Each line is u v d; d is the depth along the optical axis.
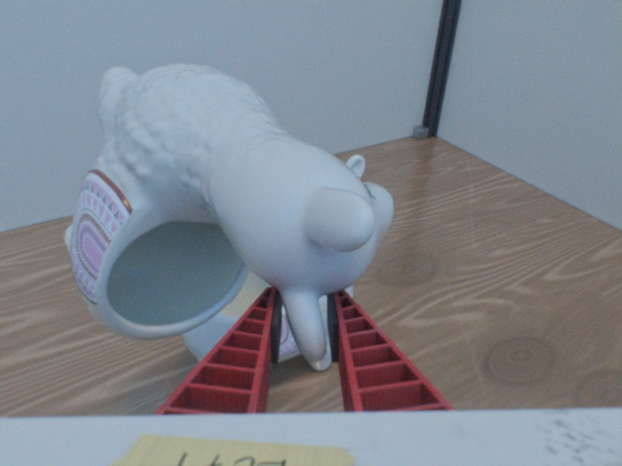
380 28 0.730
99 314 0.227
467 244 0.608
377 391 0.111
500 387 0.432
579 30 0.628
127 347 0.449
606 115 0.627
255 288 0.445
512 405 0.417
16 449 0.061
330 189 0.138
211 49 0.612
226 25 0.608
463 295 0.529
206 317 0.255
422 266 0.567
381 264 0.567
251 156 0.159
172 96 0.192
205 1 0.582
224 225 0.162
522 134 0.733
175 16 0.572
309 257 0.145
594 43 0.617
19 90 0.525
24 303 0.488
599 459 0.059
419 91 0.830
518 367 0.452
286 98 0.701
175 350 0.449
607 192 0.651
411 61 0.790
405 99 0.822
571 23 0.634
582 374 0.448
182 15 0.576
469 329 0.488
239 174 0.157
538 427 0.065
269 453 0.059
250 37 0.631
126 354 0.442
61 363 0.431
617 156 0.629
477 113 0.790
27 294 0.499
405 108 0.831
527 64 0.698
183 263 0.286
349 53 0.721
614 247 0.617
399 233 0.620
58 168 0.583
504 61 0.727
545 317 0.508
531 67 0.695
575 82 0.649
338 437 0.063
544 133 0.704
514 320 0.502
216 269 0.274
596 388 0.436
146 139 0.191
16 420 0.067
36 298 0.495
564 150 0.685
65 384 0.413
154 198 0.200
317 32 0.678
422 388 0.114
